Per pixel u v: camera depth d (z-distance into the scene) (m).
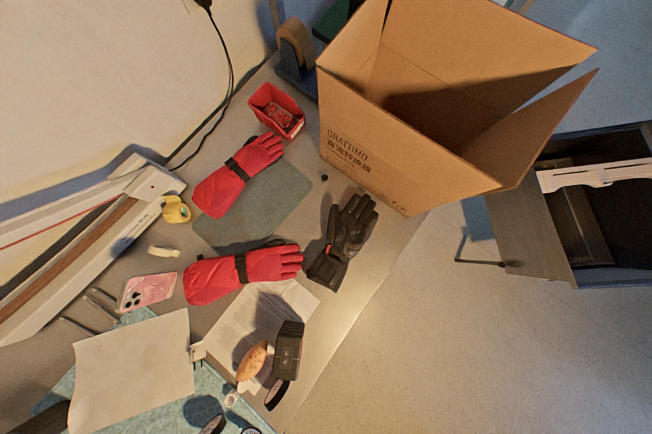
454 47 0.422
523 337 1.304
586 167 0.856
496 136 0.437
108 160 0.550
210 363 0.549
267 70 0.718
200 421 0.523
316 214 0.624
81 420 0.524
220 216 0.602
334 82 0.337
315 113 0.688
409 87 0.538
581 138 0.921
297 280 0.588
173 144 0.665
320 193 0.636
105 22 0.413
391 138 0.363
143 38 0.463
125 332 0.559
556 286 1.361
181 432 0.520
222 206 0.583
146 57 0.485
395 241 0.610
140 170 0.529
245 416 0.525
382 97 0.617
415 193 0.473
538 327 1.315
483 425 1.220
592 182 0.844
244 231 0.610
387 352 1.280
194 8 0.496
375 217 0.589
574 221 1.090
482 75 0.430
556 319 1.325
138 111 0.534
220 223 0.614
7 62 0.367
